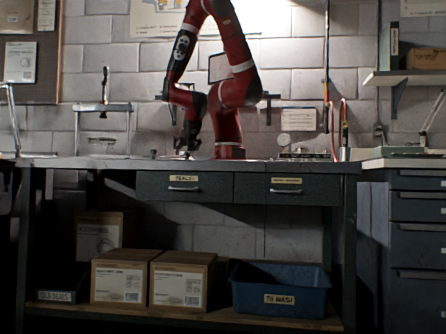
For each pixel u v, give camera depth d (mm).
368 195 1837
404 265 1486
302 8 2233
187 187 1579
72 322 1923
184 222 2276
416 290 1475
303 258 2162
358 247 2028
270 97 2034
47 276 1771
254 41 2266
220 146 1686
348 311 1468
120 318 1607
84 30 2434
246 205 2225
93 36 2422
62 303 1661
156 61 2351
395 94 2089
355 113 2159
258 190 1534
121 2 2405
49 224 2357
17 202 2444
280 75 2233
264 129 2232
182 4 2340
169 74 1495
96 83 2403
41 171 2430
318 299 1527
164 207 2301
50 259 2392
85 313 1631
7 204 2086
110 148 2368
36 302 1671
